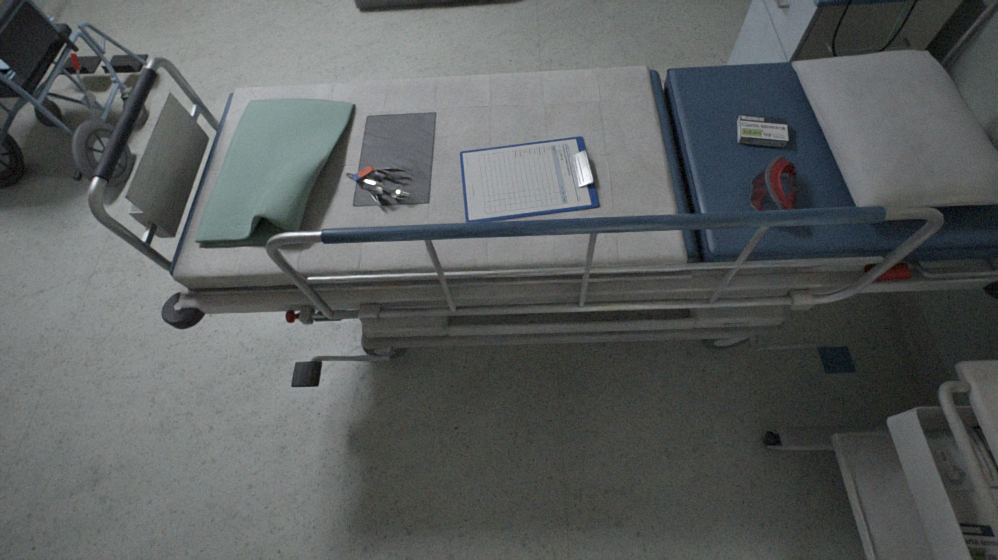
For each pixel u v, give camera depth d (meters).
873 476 1.415
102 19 3.052
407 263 1.165
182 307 1.261
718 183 1.221
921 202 1.096
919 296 1.802
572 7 2.843
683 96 1.361
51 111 2.585
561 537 1.617
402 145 1.337
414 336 1.685
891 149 1.110
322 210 1.253
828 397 1.770
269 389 1.905
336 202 1.263
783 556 1.557
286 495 1.726
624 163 1.266
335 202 1.263
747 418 1.754
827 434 1.583
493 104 1.388
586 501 1.662
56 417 1.903
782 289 1.198
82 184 2.441
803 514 1.607
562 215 1.204
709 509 1.630
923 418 1.245
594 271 1.050
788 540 1.576
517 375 1.873
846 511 1.604
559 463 1.722
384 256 1.177
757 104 1.332
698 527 1.608
